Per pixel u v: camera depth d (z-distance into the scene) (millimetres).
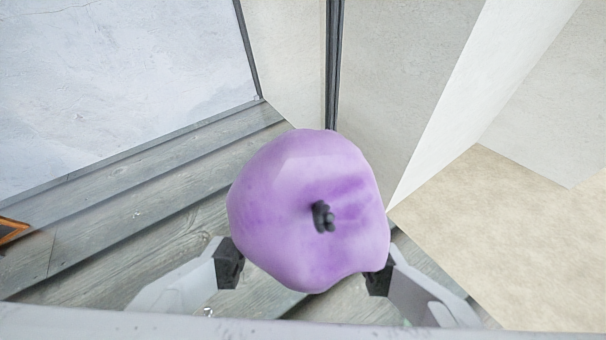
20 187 648
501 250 1057
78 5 494
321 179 66
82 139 662
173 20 606
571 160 1178
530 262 1008
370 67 824
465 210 1218
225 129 783
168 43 633
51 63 527
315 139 68
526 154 1345
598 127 1038
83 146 675
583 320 848
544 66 1099
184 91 740
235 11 672
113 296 428
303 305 390
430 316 64
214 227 515
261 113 833
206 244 487
